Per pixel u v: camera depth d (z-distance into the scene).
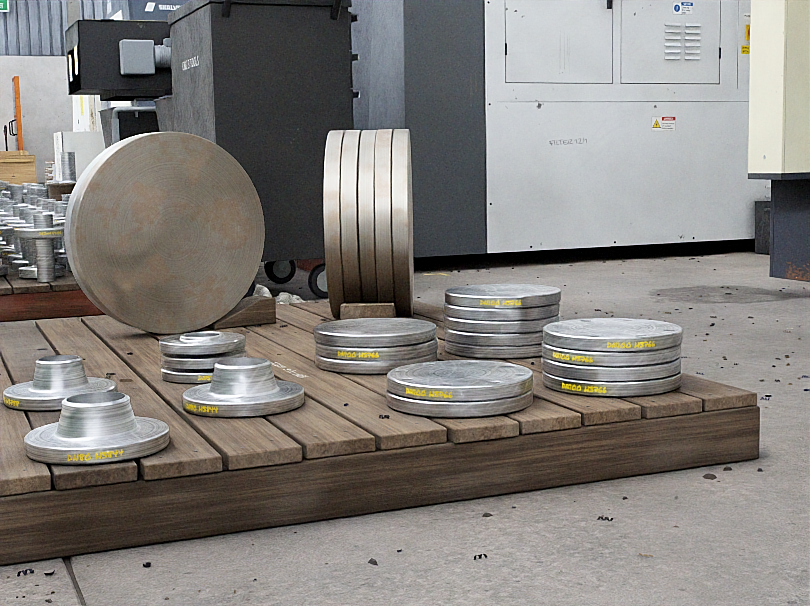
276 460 1.574
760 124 3.713
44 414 1.820
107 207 2.519
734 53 5.490
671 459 1.823
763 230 5.549
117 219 2.534
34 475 1.465
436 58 4.925
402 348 2.096
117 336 2.618
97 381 1.963
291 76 3.990
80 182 2.530
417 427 1.681
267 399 1.780
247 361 1.887
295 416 1.770
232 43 3.902
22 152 18.658
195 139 2.619
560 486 1.753
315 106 4.033
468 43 4.973
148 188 2.567
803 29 3.613
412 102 4.905
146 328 2.594
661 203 5.426
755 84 3.723
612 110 5.274
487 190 5.081
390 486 1.646
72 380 1.890
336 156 2.653
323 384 2.014
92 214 2.502
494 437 1.693
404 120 4.910
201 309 2.665
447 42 4.936
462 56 4.969
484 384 1.739
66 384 1.883
